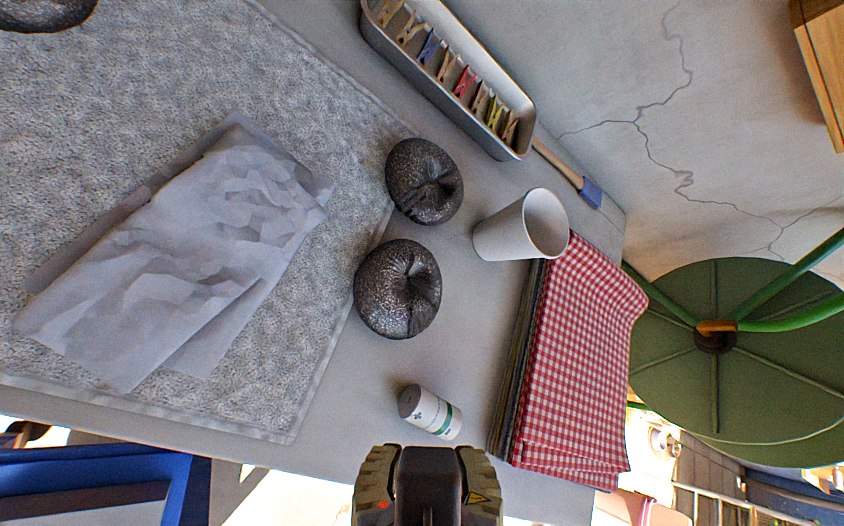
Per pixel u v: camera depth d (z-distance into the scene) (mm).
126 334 197
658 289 685
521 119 478
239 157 242
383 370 313
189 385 227
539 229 390
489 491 163
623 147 521
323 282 289
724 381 530
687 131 465
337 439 280
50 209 202
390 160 320
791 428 451
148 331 203
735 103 414
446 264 375
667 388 588
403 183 317
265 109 284
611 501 1682
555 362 400
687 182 540
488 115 445
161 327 207
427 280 319
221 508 898
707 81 403
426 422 297
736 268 592
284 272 273
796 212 523
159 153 237
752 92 398
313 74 314
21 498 565
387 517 128
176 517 684
